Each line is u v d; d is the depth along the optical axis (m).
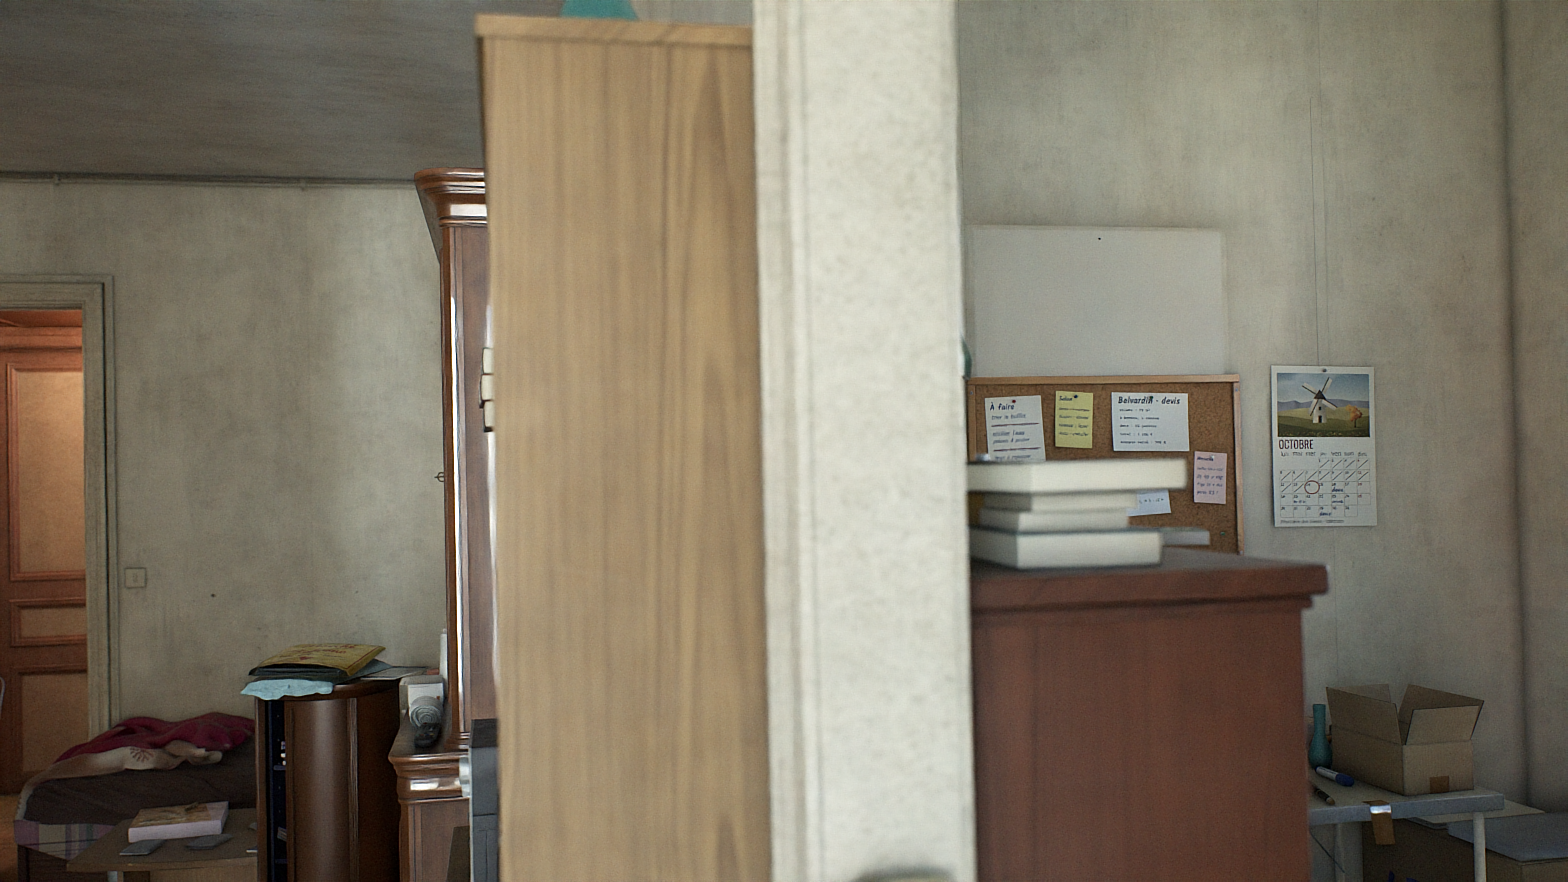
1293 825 1.312
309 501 5.869
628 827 1.178
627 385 1.186
